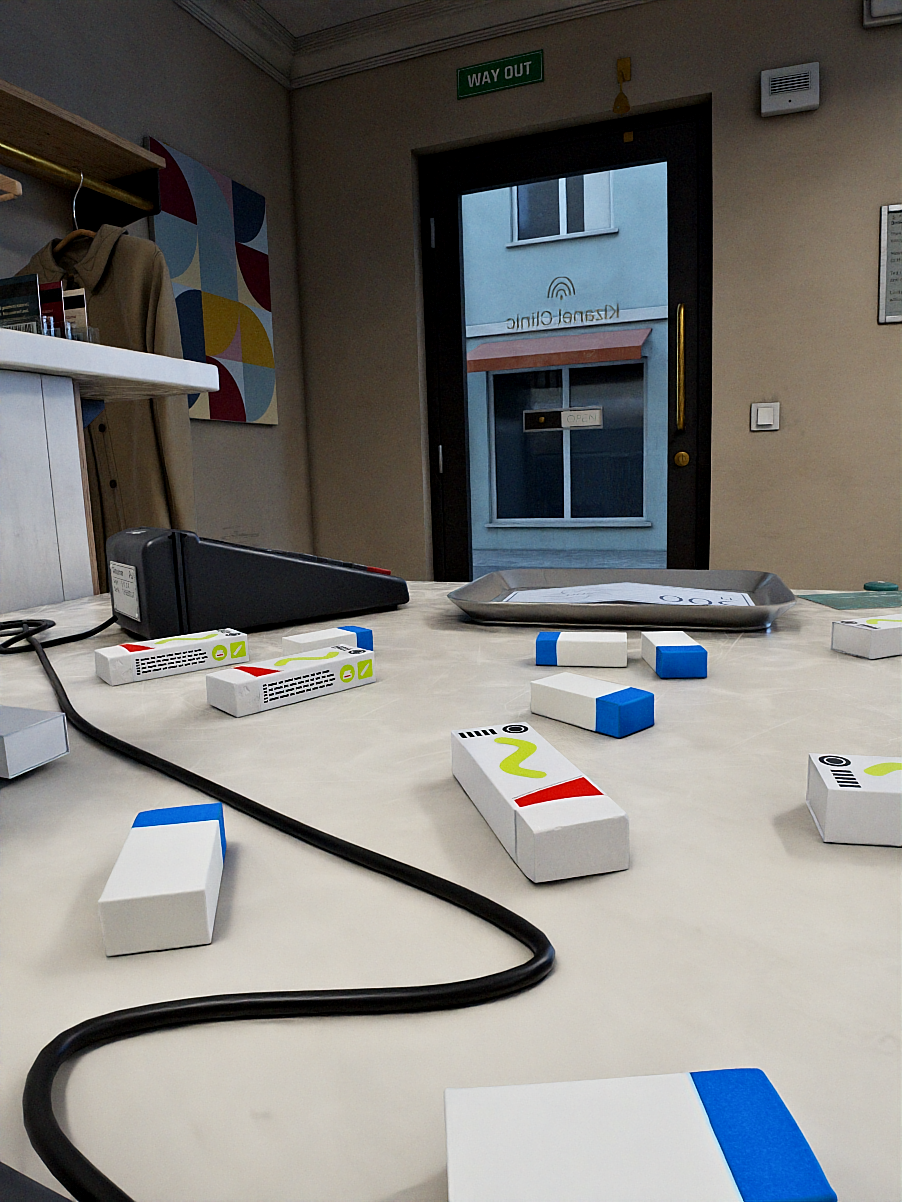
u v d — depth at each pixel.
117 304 1.548
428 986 0.121
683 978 0.126
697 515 2.488
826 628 0.394
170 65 2.133
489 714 0.272
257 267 2.534
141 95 2.038
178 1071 0.108
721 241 2.262
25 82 1.698
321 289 2.776
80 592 0.602
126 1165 0.092
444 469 2.790
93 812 0.199
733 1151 0.079
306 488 2.910
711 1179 0.076
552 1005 0.120
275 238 2.660
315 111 2.668
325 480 2.901
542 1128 0.083
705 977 0.125
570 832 0.156
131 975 0.131
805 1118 0.096
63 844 0.181
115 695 0.312
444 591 0.568
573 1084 0.089
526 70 2.378
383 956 0.135
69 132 1.527
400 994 0.120
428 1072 0.107
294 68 2.641
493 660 0.351
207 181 2.280
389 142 2.588
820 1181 0.074
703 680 0.306
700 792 0.199
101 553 1.726
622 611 0.402
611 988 0.124
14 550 0.545
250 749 0.244
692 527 2.502
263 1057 0.111
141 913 0.135
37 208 1.754
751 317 2.267
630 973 0.128
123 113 1.982
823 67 2.080
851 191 2.111
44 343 0.539
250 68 2.479
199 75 2.250
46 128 1.501
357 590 0.471
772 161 2.172
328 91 2.637
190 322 2.241
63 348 0.554
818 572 2.318
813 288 2.192
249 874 0.165
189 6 2.173
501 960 0.133
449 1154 0.080
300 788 0.211
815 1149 0.091
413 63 2.510
